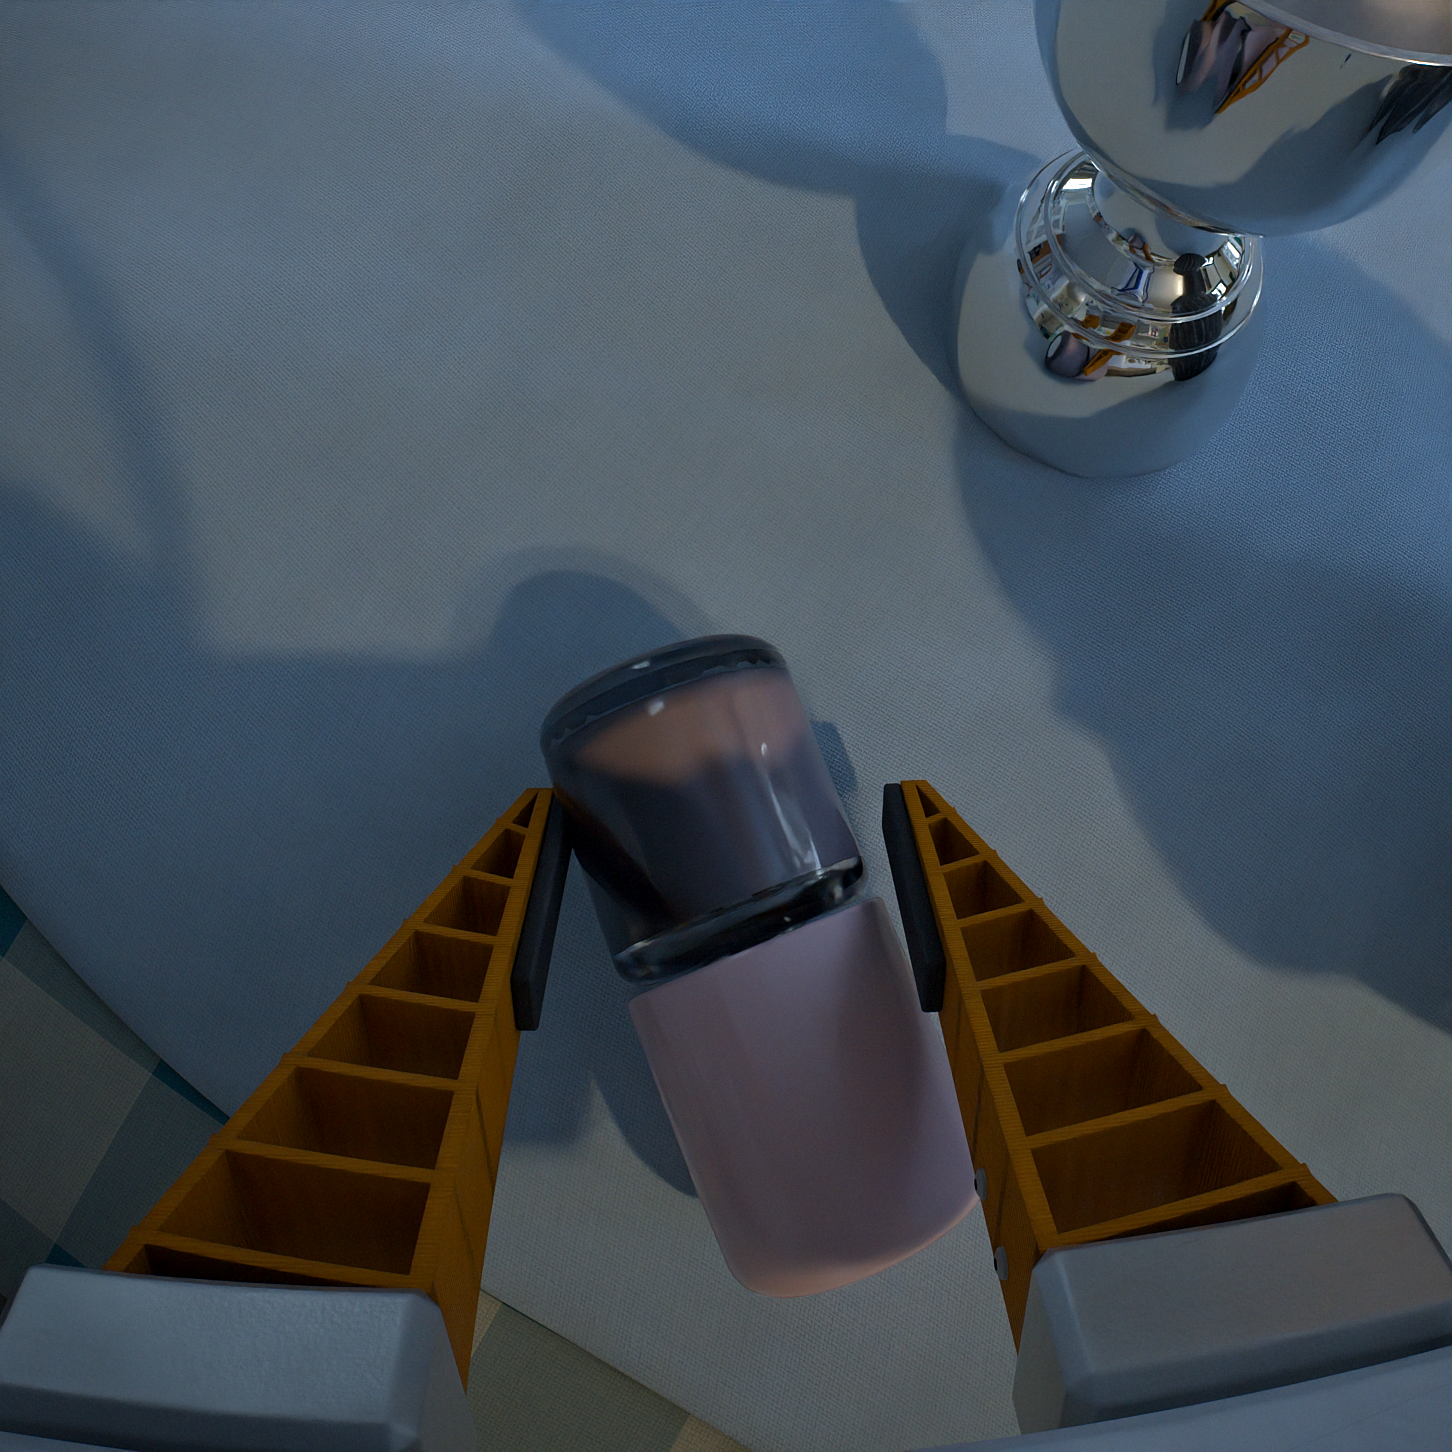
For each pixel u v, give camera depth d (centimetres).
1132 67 9.9
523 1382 11.6
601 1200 12.4
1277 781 15.7
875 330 17.4
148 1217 6.5
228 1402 5.2
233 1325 5.7
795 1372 12.0
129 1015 12.1
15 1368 5.0
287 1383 5.5
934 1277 12.7
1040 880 14.7
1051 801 15.1
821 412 16.7
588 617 15.1
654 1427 11.6
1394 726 16.3
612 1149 12.6
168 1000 12.3
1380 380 18.5
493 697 14.4
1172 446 16.4
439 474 15.4
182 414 15.1
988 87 19.4
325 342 15.8
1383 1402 5.4
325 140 17.1
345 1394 5.5
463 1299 7.3
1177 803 15.4
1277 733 16.0
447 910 10.7
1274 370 18.3
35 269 15.4
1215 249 14.7
